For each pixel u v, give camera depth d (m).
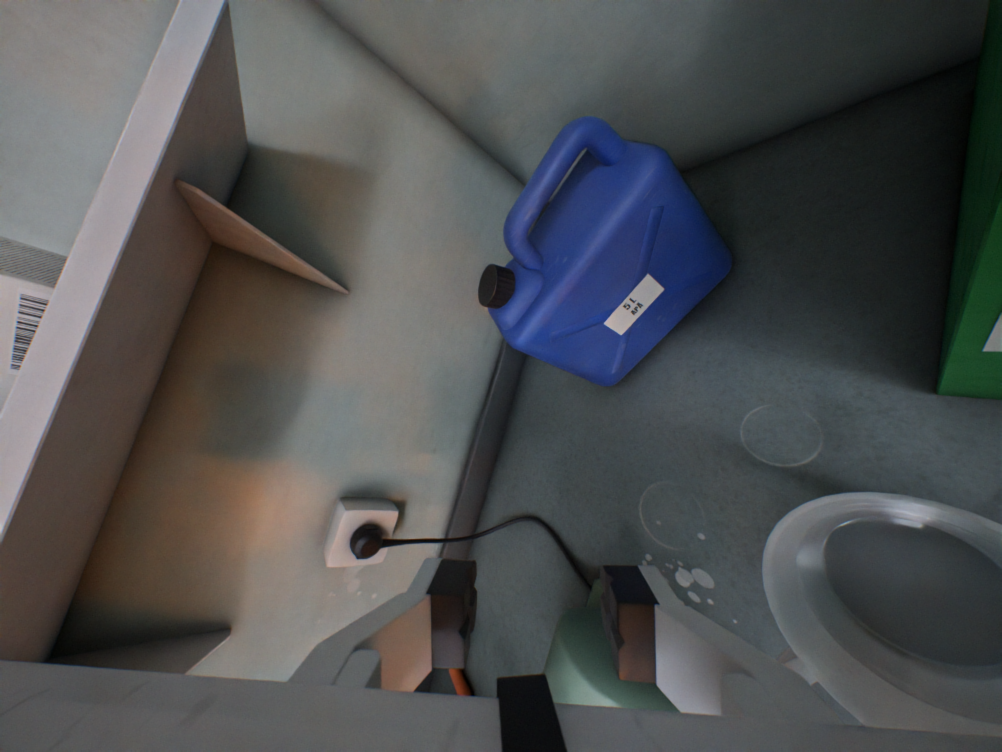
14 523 0.181
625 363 0.433
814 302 0.322
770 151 0.396
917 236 0.280
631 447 0.427
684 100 0.389
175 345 0.358
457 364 0.576
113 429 0.275
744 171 0.414
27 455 0.177
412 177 0.494
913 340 0.265
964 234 0.181
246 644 0.427
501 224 0.602
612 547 0.409
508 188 0.603
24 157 0.288
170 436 0.363
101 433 0.253
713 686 0.058
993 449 0.224
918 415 0.253
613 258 0.313
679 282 0.365
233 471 0.400
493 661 0.502
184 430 0.369
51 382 0.179
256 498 0.417
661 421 0.406
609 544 0.413
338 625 0.497
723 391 0.362
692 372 0.393
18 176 0.287
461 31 0.385
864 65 0.312
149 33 0.324
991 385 0.209
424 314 0.529
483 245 0.583
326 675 0.053
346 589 0.499
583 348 0.385
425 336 0.534
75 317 0.182
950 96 0.289
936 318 0.259
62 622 0.325
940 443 0.241
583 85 0.406
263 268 0.397
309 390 0.441
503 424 0.634
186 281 0.324
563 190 0.356
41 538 0.218
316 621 0.477
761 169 0.398
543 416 0.567
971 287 0.131
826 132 0.355
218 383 0.383
